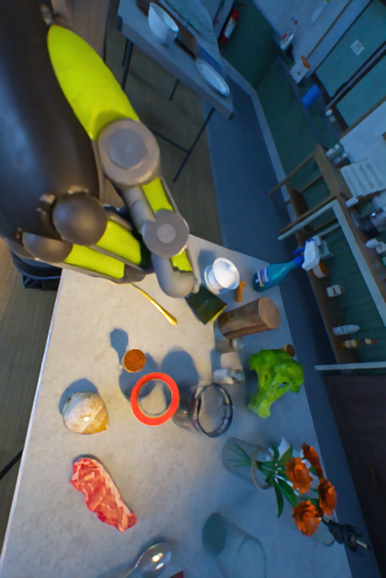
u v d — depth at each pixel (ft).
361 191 7.323
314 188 9.426
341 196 6.845
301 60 9.935
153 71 8.065
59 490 0.942
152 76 7.871
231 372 1.448
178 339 1.569
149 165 0.225
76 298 1.281
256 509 1.415
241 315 1.596
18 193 0.205
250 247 7.203
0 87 0.177
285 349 1.905
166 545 1.062
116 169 0.223
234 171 8.754
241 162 9.517
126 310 1.429
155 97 7.416
